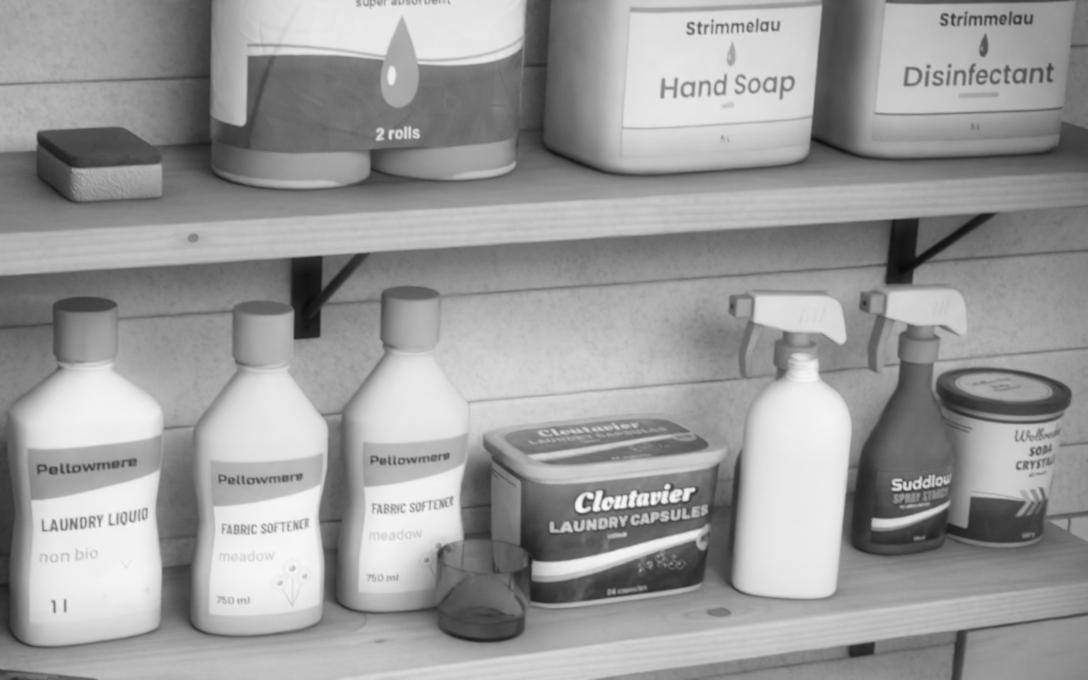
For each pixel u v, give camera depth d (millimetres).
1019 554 2089
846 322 2175
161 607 1915
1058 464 2310
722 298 2121
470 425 2068
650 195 1779
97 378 1792
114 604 1839
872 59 1901
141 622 1855
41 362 1912
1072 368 2282
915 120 1913
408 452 1878
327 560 2022
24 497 1802
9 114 1845
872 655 2298
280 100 1732
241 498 1829
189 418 1972
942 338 2218
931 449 2055
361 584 1908
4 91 1838
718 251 2106
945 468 2066
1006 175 1886
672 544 1957
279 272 1963
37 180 1759
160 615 1873
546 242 2042
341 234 1694
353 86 1743
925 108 1912
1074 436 2307
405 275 2004
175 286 1934
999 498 2084
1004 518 2090
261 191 1749
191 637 1862
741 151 1863
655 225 1782
